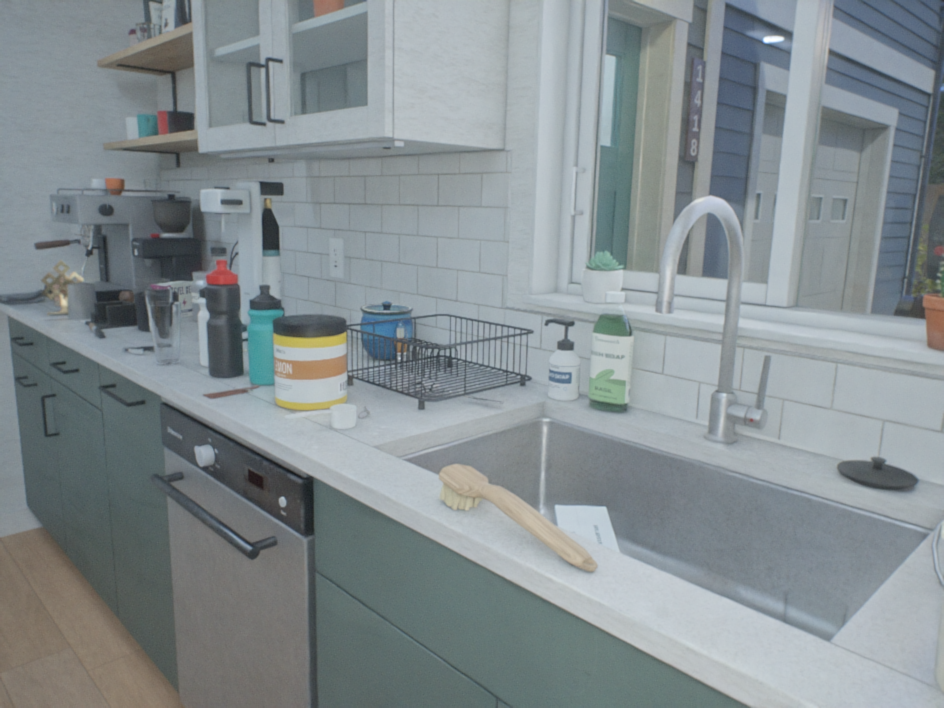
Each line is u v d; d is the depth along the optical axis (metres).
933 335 1.021
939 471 1.024
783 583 1.097
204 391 1.426
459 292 1.711
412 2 1.333
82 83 2.693
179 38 2.159
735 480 1.136
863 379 1.083
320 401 1.310
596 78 1.488
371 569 1.052
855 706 0.557
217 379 1.524
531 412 1.392
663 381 1.334
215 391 1.428
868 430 1.086
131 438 1.771
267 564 1.274
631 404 1.390
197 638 1.568
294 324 1.283
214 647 1.502
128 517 1.862
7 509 2.739
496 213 1.593
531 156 1.513
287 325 1.283
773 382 1.184
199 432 1.417
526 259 1.557
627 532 1.299
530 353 1.568
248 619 1.361
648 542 1.268
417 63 1.362
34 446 2.553
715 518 1.168
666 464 1.224
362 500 0.984
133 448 1.768
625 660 0.729
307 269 2.195
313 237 2.150
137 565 1.854
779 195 1.244
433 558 0.941
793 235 1.235
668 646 0.647
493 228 1.605
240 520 1.335
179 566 1.597
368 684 1.096
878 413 1.073
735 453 1.134
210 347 1.522
